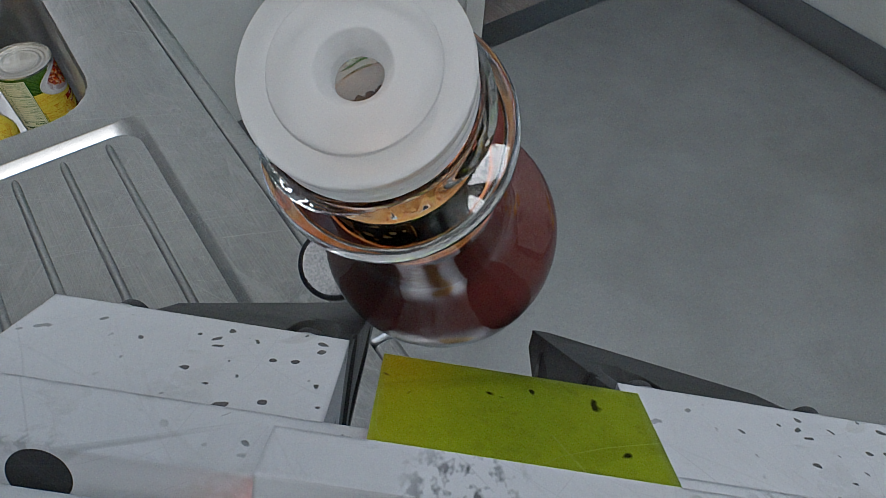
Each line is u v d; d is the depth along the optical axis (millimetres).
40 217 544
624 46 2179
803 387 1443
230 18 1519
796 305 1573
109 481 62
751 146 1904
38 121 826
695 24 2266
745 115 1985
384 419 57
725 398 102
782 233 1708
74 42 675
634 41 2197
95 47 671
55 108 824
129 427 65
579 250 1656
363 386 453
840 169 1856
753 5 2317
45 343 78
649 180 1810
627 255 1650
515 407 62
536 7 2302
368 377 457
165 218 547
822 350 1500
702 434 83
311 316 118
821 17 2136
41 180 568
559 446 58
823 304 1577
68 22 695
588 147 1883
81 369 74
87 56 662
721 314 1552
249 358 82
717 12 2314
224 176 568
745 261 1649
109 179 571
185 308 103
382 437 55
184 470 62
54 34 751
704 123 1958
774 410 92
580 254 1648
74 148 591
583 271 1617
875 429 92
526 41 2181
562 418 62
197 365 79
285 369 81
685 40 2208
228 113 617
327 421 77
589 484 54
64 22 695
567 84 2051
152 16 706
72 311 86
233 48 1580
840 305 1576
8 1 836
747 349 1496
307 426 70
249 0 1516
